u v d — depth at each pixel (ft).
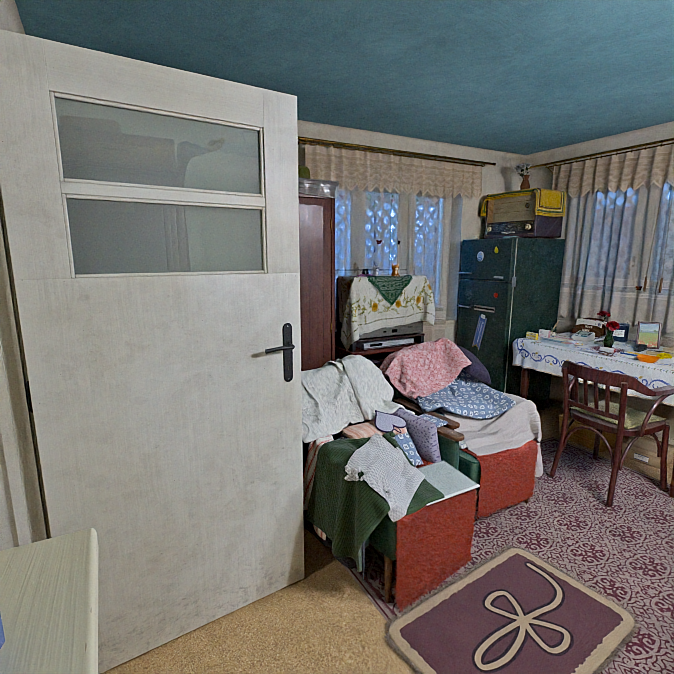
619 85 8.141
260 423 5.627
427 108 9.451
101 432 4.581
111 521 4.786
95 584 0.869
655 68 7.392
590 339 11.082
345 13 5.714
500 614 5.803
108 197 4.286
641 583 6.387
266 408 5.640
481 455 7.499
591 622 5.687
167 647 5.360
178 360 4.908
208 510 5.417
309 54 6.894
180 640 5.457
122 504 4.822
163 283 4.684
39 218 3.991
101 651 4.959
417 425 7.065
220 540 5.580
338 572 6.624
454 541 6.482
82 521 4.620
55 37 6.365
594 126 10.764
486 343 12.666
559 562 6.819
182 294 4.814
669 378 8.322
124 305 4.506
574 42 6.488
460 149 12.808
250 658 5.216
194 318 4.931
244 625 5.678
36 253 4.021
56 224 4.070
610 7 5.564
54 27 6.082
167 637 5.388
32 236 3.983
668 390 7.882
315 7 5.576
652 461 9.915
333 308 9.438
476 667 5.066
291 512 6.138
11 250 3.915
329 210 8.998
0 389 4.152
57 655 0.704
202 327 4.999
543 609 5.894
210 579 5.591
